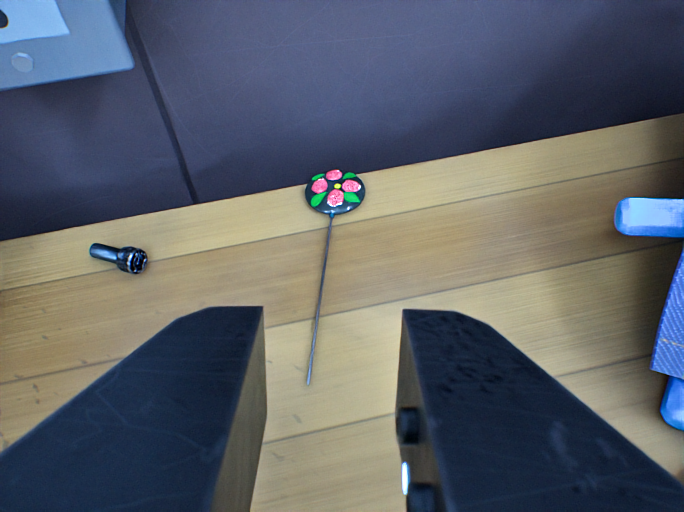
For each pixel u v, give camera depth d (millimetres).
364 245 213
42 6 156
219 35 216
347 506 156
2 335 196
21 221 267
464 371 86
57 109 226
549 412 77
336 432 169
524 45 250
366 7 220
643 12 250
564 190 225
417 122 272
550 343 184
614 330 186
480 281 200
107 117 233
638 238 208
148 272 210
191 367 85
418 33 234
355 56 236
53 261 215
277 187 285
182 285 205
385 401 174
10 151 236
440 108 268
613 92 284
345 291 200
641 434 164
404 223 218
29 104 222
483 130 285
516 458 69
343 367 182
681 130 243
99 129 237
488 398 80
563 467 67
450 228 216
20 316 200
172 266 211
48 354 190
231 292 202
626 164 232
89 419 74
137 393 79
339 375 180
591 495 64
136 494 62
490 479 65
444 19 231
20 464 66
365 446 166
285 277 205
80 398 78
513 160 237
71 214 270
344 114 258
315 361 184
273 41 223
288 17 216
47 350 191
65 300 204
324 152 274
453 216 219
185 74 226
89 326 196
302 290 201
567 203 221
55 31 162
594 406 170
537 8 237
